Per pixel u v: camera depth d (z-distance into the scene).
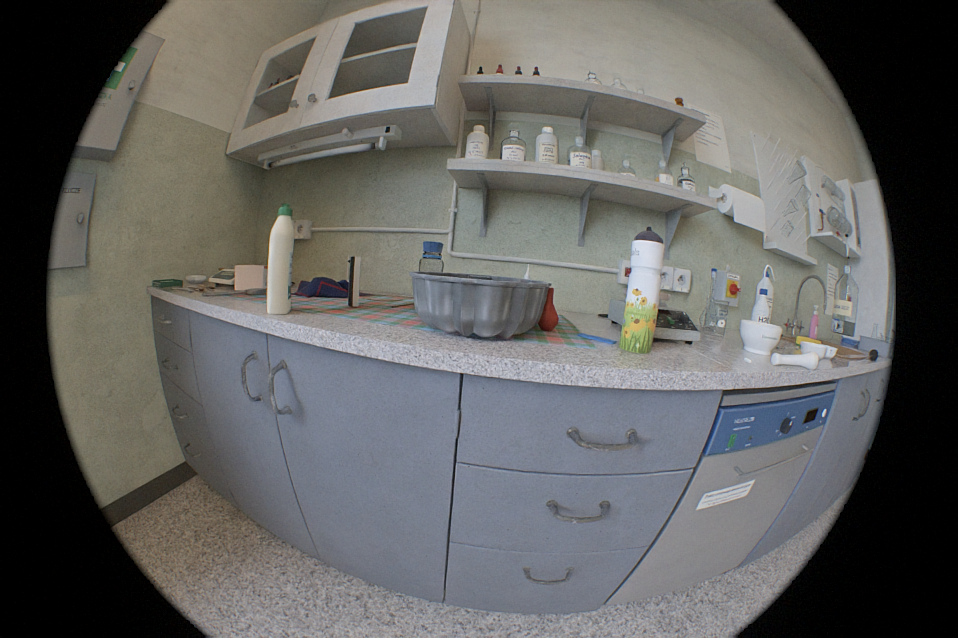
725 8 0.516
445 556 0.460
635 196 0.797
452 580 0.469
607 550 0.404
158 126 0.445
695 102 0.788
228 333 0.497
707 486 0.366
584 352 0.431
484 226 0.999
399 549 0.478
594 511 0.397
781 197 0.728
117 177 0.333
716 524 0.362
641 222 0.908
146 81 0.266
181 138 0.590
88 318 0.281
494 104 0.894
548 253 0.978
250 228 1.146
